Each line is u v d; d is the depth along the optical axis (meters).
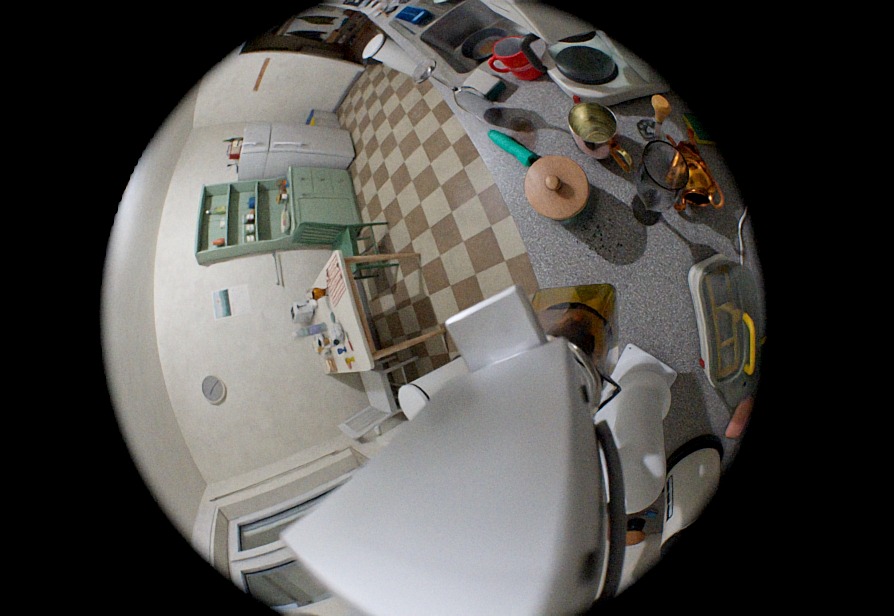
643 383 0.247
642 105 0.155
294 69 1.363
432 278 1.894
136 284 0.664
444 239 1.718
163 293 1.111
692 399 0.215
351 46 1.949
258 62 0.878
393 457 0.050
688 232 0.193
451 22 0.325
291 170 1.888
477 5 0.218
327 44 1.765
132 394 0.421
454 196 1.557
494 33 0.339
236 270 1.741
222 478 1.125
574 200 0.263
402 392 1.459
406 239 2.011
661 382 0.225
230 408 1.442
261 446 1.534
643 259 0.271
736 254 0.115
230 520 0.713
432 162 1.607
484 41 0.391
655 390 0.229
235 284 1.719
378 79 1.760
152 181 0.601
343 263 1.386
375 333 2.687
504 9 0.077
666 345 0.260
